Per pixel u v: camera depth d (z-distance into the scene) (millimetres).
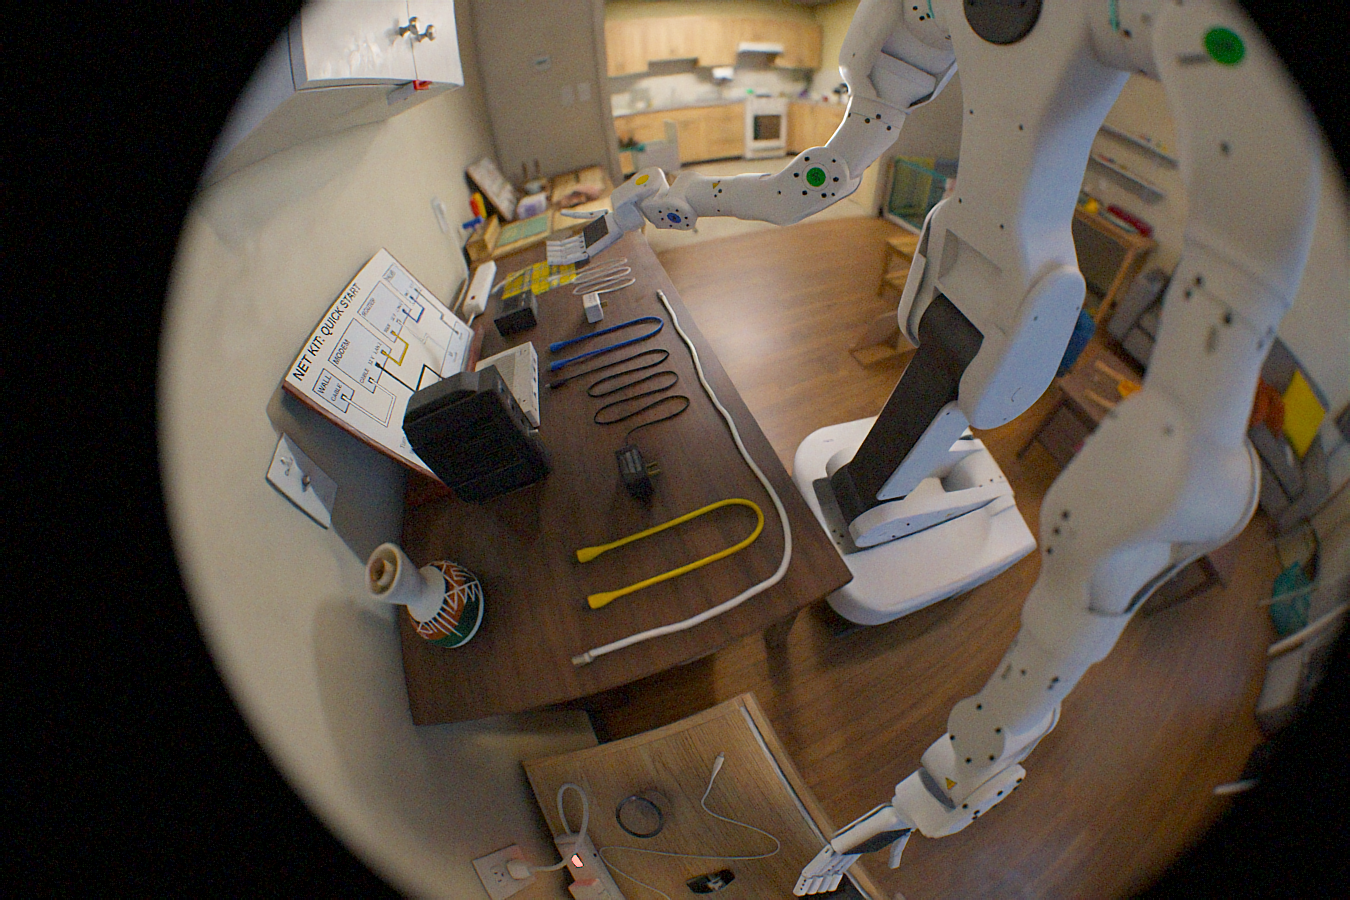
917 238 1954
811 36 3758
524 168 1573
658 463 491
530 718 470
